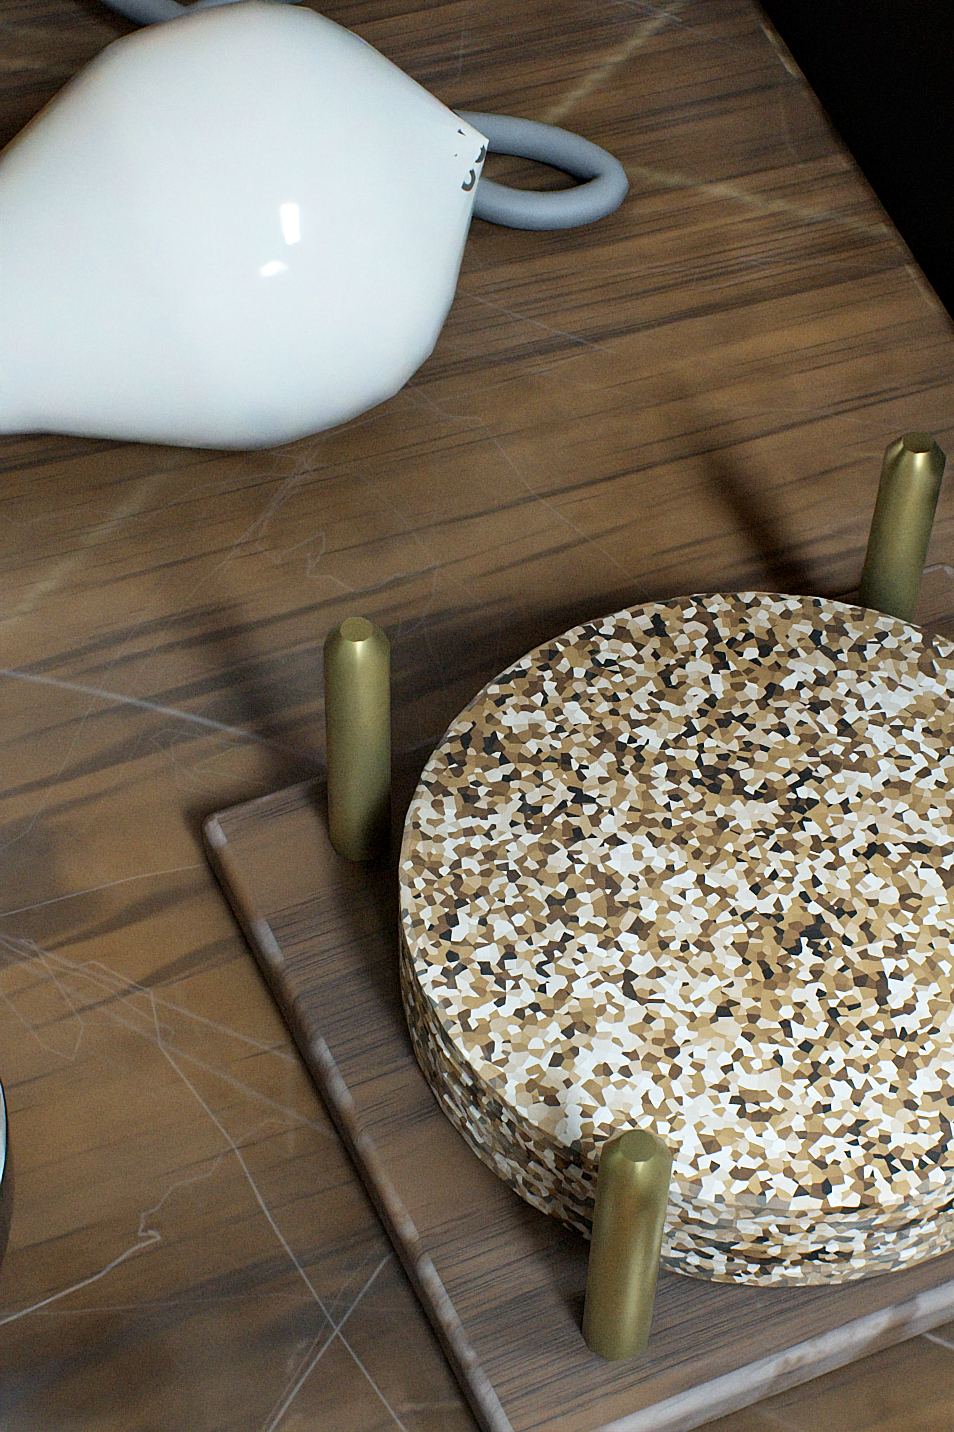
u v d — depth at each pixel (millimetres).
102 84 413
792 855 373
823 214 482
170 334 409
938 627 422
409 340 422
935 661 392
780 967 364
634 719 385
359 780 382
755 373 461
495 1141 362
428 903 368
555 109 495
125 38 422
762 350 464
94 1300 366
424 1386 360
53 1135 379
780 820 377
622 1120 350
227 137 404
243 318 407
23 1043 387
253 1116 382
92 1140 379
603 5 511
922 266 539
